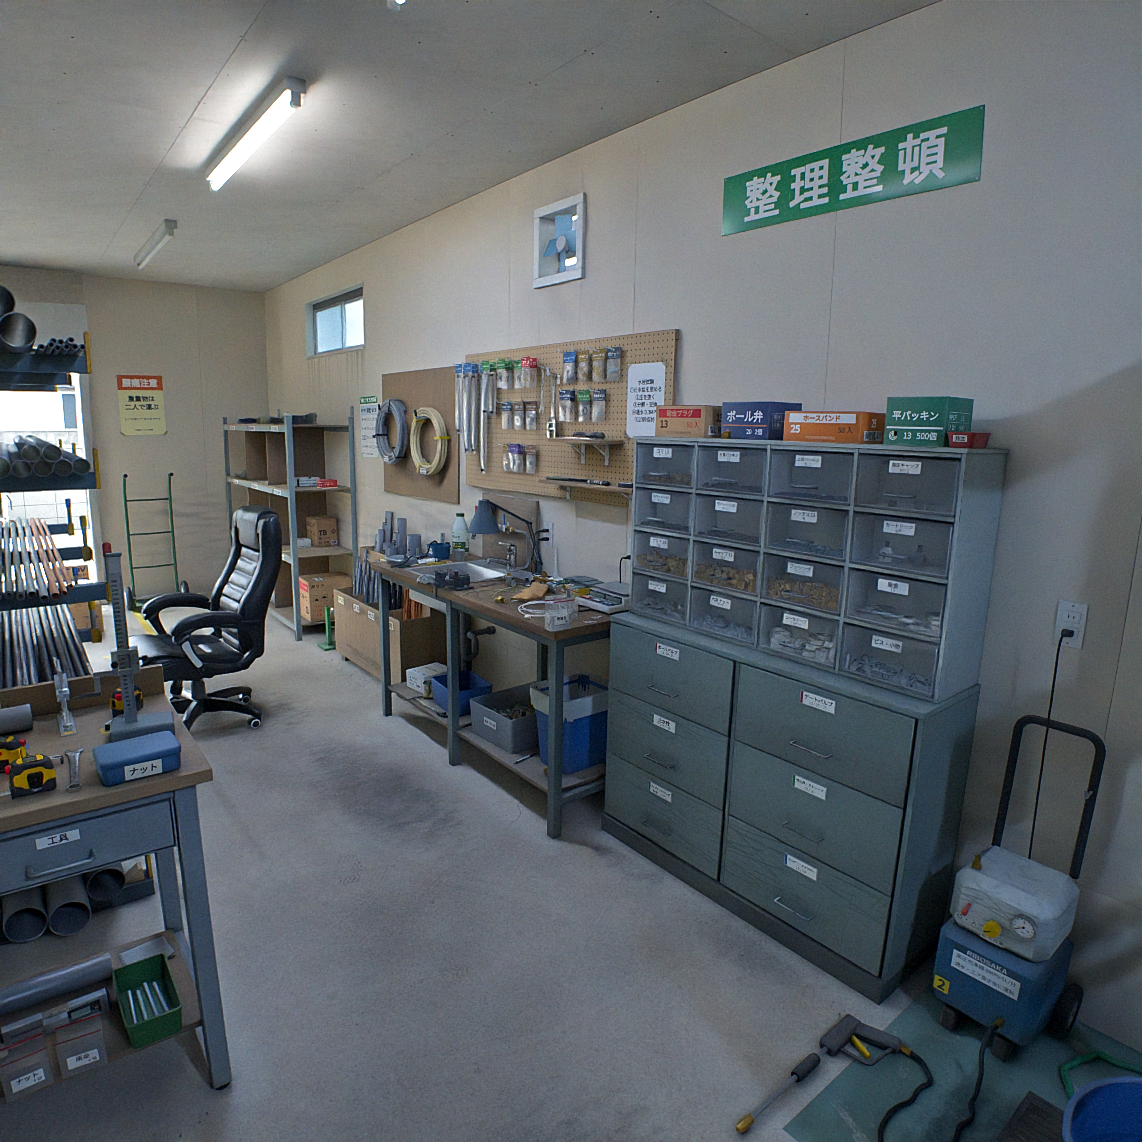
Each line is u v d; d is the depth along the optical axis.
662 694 2.534
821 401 2.334
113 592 1.567
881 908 1.941
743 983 2.052
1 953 2.044
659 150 2.750
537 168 3.339
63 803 1.334
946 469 1.888
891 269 2.103
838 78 2.154
